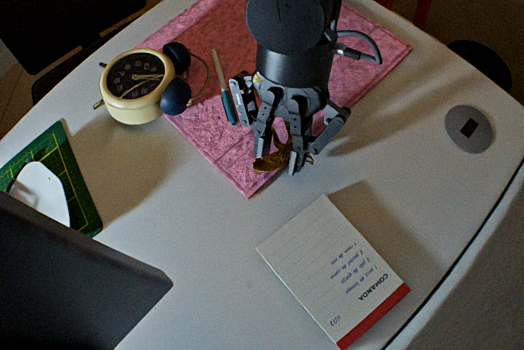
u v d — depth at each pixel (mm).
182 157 491
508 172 432
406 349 297
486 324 178
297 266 409
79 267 170
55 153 518
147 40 585
